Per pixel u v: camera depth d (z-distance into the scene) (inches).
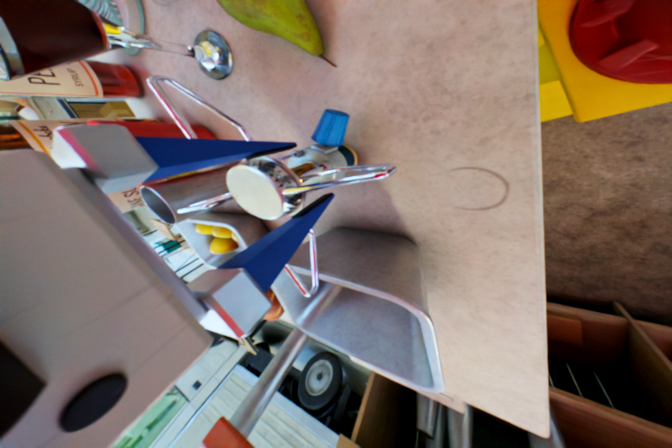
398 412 35.67
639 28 7.09
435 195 7.02
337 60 6.47
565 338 36.24
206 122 10.96
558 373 38.19
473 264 7.56
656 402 28.71
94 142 1.97
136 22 9.42
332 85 6.91
